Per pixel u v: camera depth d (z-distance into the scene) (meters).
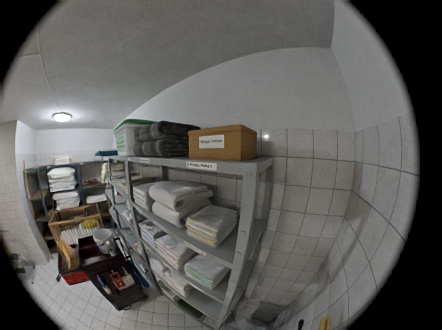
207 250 0.447
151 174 1.434
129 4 0.164
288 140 0.564
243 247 0.334
